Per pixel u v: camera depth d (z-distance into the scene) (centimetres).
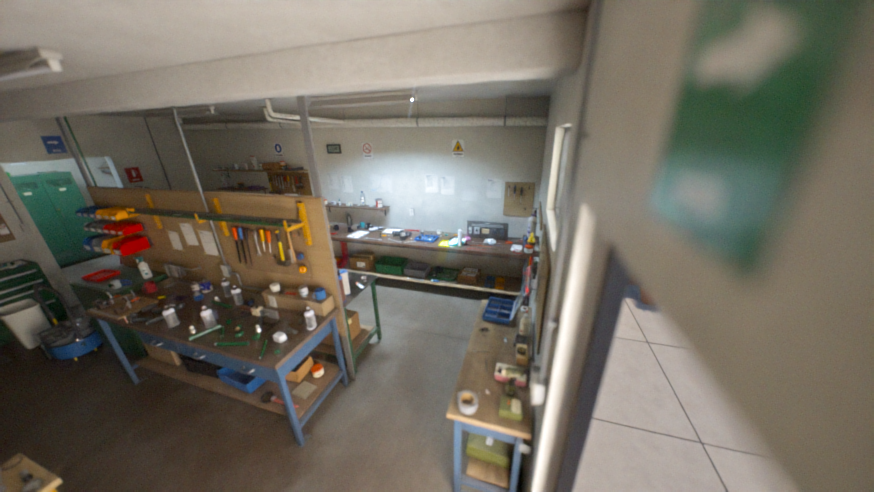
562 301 97.6
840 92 13.8
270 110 298.4
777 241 16.9
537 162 368.8
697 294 24.2
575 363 98.5
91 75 175.4
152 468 207.1
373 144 427.1
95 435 230.9
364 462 209.7
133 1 85.3
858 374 12.2
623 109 49.5
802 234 15.4
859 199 12.8
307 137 196.4
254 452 217.5
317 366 261.5
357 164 447.3
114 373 293.8
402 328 356.1
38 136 371.7
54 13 90.6
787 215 16.2
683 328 25.7
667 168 31.0
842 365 12.8
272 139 477.5
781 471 15.2
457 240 396.4
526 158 371.0
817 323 14.1
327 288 243.6
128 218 294.3
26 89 208.0
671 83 32.4
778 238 16.8
